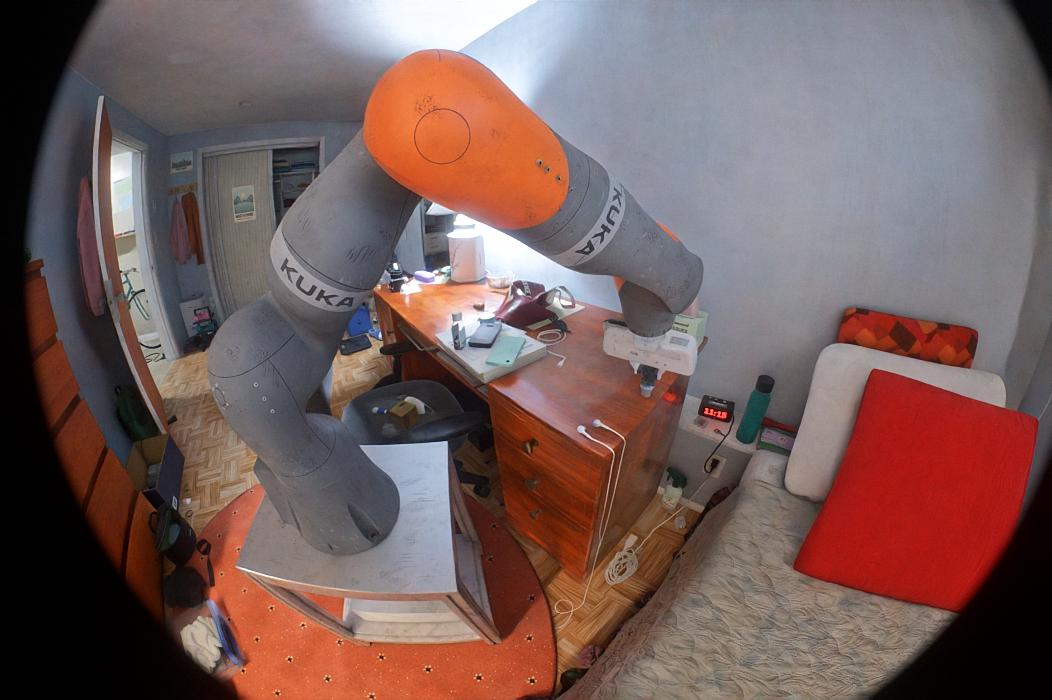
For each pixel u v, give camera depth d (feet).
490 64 5.067
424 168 0.614
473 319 3.543
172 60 1.785
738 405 3.116
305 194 0.773
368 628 1.108
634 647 0.915
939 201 1.272
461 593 0.999
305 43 3.740
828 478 1.408
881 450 1.033
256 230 7.859
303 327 1.013
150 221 3.680
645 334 1.694
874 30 1.258
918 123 1.263
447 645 1.337
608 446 1.641
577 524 1.955
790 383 2.642
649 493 3.004
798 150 2.254
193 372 4.319
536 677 1.099
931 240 1.399
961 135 0.916
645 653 0.765
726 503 1.976
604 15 3.295
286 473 0.885
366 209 0.852
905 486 0.750
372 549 1.083
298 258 0.722
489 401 2.427
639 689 0.519
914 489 0.686
